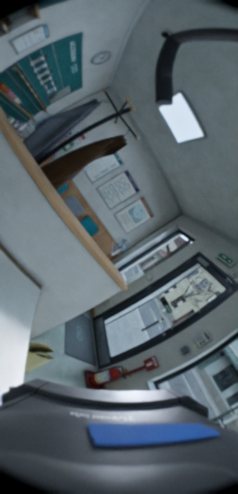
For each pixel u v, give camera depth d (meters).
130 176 2.956
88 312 2.512
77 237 0.695
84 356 1.624
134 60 1.011
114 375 1.309
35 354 0.718
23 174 0.524
